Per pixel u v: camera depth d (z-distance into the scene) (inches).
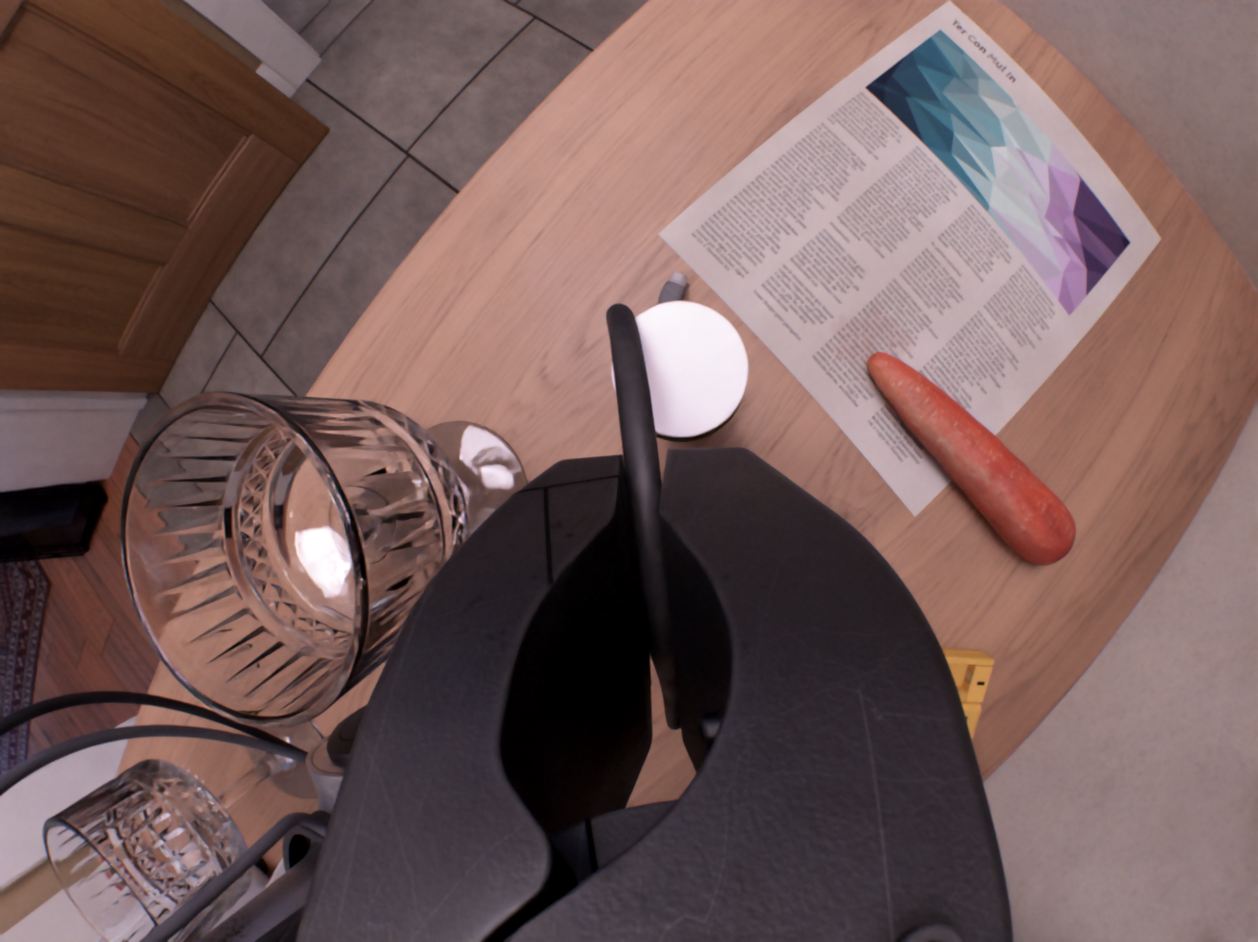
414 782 2.08
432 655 2.62
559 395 12.92
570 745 3.41
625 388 4.71
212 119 36.35
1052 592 12.25
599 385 12.83
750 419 12.61
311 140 47.46
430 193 48.27
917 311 12.06
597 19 45.70
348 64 47.94
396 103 47.88
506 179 12.65
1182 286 11.26
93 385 42.56
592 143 12.42
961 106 11.51
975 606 12.46
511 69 46.75
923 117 11.64
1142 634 11.28
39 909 11.56
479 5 46.42
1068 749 11.09
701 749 4.46
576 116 12.39
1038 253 11.65
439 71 47.29
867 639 2.44
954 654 12.11
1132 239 11.31
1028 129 11.37
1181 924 5.46
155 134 32.48
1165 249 11.24
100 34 21.94
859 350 12.25
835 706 2.19
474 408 13.11
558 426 12.97
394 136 48.15
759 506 3.51
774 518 3.37
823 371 12.36
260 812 14.75
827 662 2.37
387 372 13.23
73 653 57.22
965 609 12.48
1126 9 8.21
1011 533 11.10
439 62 47.22
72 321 36.44
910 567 12.53
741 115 12.07
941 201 11.79
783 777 1.98
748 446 12.65
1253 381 11.17
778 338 12.39
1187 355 11.40
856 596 2.68
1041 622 12.33
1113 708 10.67
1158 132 10.42
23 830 14.98
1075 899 7.89
